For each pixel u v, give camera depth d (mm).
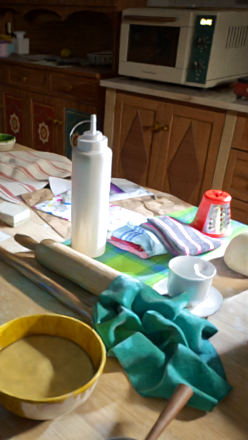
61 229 1064
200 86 2344
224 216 1019
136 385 641
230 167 2288
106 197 889
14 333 653
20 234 956
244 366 677
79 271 824
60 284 867
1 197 1226
